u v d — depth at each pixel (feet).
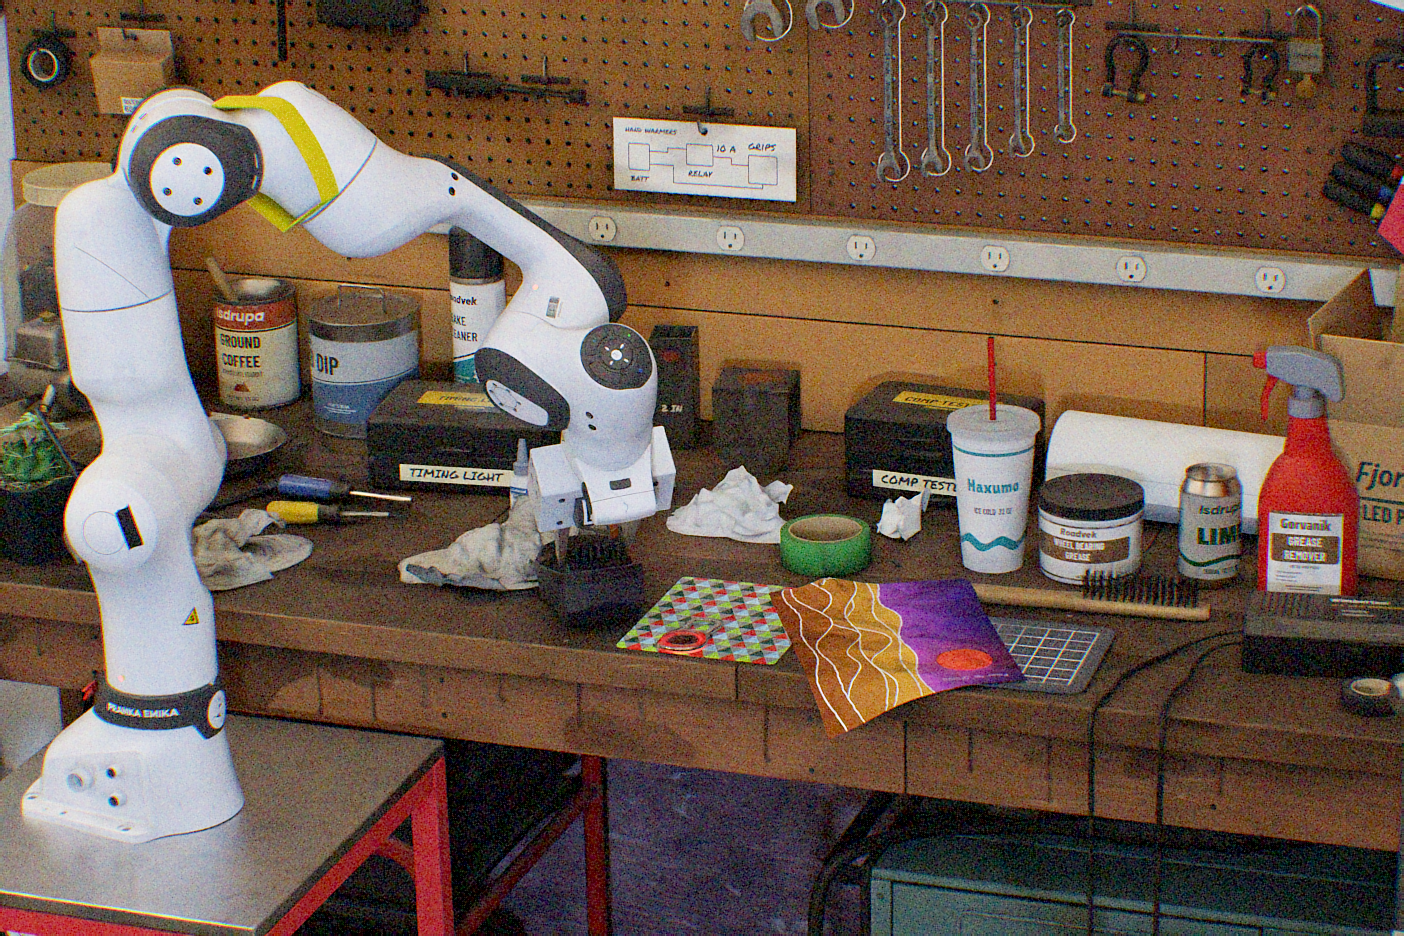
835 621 12.753
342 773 12.468
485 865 14.095
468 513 13.866
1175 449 13.388
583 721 12.754
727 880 15.474
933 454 13.692
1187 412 14.090
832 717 12.251
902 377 14.444
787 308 14.516
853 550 13.159
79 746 12.091
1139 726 11.973
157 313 11.596
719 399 14.138
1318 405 12.466
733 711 12.543
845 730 12.208
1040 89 13.877
